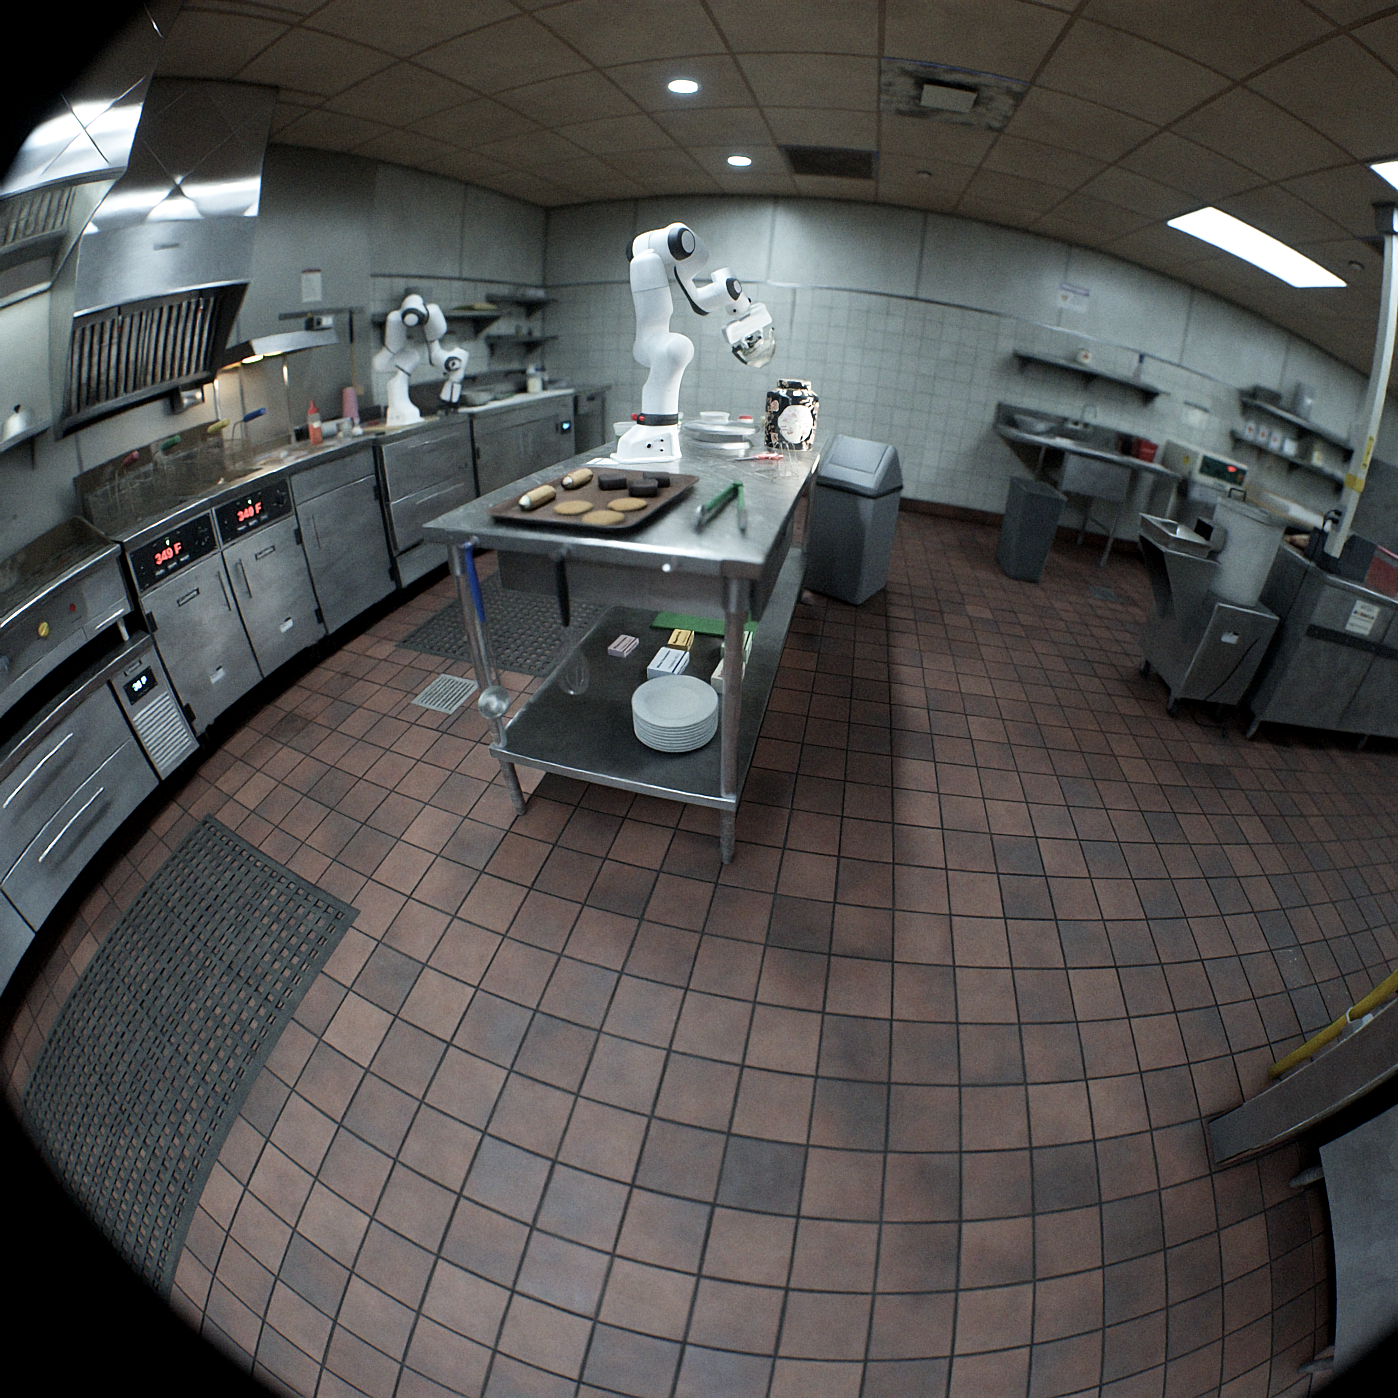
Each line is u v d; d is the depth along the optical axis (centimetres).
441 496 247.9
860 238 361.1
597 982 105.1
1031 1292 45.5
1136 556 455.2
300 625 170.2
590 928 117.3
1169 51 75.6
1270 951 110.7
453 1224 48.2
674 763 134.3
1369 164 65.8
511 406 290.7
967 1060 95.2
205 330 113.6
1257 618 188.8
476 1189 56.7
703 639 189.2
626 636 181.2
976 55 118.6
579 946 112.4
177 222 62.9
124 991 45.9
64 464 68.4
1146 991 106.7
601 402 421.5
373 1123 60.2
